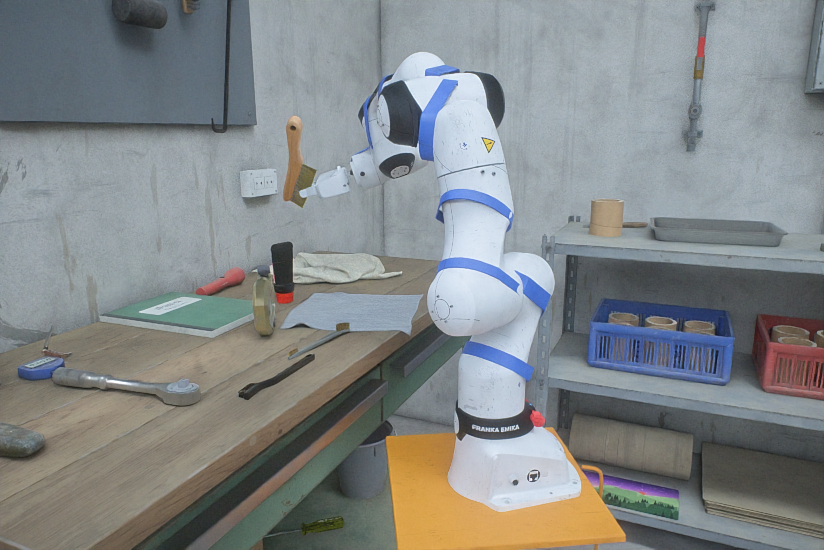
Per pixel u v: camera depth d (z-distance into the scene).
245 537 0.848
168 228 1.458
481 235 0.890
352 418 1.040
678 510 1.800
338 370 1.007
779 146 1.897
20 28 1.074
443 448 1.136
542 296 0.951
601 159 2.118
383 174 1.456
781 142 1.893
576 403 2.350
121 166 1.320
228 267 1.667
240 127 1.660
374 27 2.300
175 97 1.412
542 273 0.967
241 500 0.784
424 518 0.930
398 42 2.324
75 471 0.709
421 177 2.407
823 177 1.868
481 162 0.894
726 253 1.556
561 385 1.797
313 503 1.746
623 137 2.074
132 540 0.627
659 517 1.773
